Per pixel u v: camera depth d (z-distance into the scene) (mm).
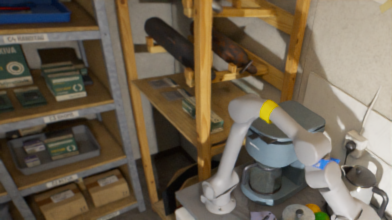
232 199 1082
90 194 1685
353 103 1174
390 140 1131
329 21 1117
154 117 2108
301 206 1002
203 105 1017
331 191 755
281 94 1350
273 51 1359
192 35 1367
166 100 1323
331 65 1188
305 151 706
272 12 1202
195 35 878
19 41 1017
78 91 1331
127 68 1335
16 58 1226
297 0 1105
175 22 1802
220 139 1224
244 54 1284
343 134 1264
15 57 1221
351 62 1126
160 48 1250
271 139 928
